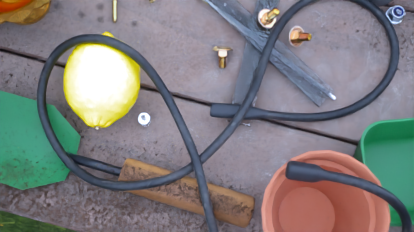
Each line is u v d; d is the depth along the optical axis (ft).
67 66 1.462
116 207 1.554
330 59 1.665
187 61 1.650
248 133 1.610
